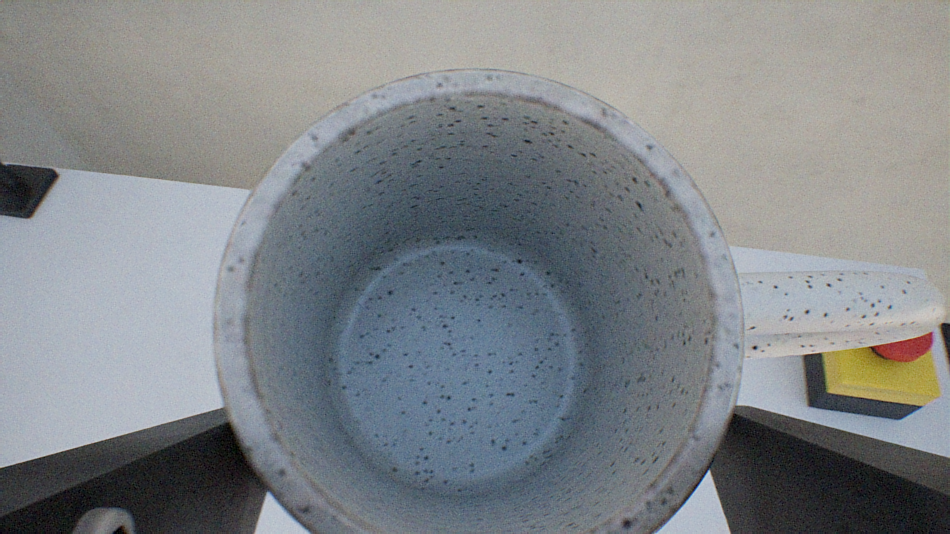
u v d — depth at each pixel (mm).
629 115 750
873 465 62
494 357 172
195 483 78
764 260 522
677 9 616
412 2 677
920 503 54
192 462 77
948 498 51
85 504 56
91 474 58
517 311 176
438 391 169
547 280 178
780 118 704
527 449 166
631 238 122
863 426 440
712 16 614
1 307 546
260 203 97
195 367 501
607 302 148
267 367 99
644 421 113
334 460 114
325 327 160
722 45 640
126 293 545
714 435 92
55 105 982
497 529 105
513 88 105
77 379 502
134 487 64
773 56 638
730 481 97
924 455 66
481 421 167
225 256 95
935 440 431
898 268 509
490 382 170
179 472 74
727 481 98
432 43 720
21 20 828
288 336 119
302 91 835
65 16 804
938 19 564
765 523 85
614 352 147
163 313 531
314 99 844
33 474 58
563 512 104
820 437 77
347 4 697
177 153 1027
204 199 599
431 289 176
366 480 125
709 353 96
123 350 514
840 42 607
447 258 179
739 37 628
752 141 742
